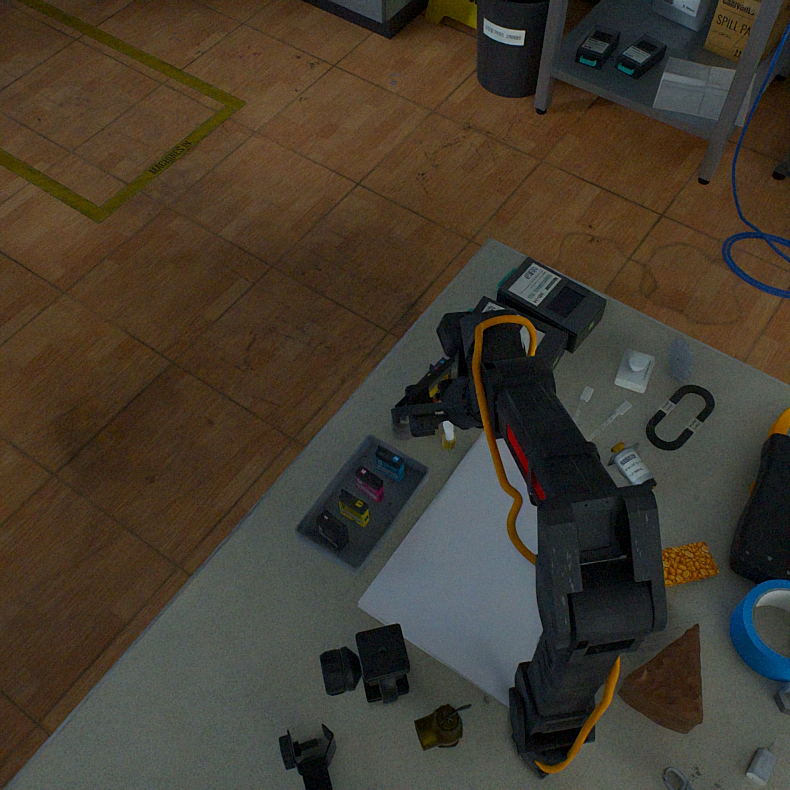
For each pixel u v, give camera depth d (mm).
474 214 2542
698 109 2512
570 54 2660
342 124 2764
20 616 1884
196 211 2555
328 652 952
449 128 2751
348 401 1226
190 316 2338
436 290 2383
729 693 1002
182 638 1040
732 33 2577
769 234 2475
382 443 1164
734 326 2307
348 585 1074
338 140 2723
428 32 3025
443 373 1178
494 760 963
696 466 1164
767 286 2371
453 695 1001
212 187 2610
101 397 2195
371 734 978
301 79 2888
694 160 2660
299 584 1076
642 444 1183
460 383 977
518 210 2550
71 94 2848
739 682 1009
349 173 2641
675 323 2314
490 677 1008
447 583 1071
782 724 984
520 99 2825
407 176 2632
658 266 2426
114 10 3101
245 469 2078
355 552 1094
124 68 2922
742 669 1017
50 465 2088
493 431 807
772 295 2365
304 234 2502
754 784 950
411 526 1118
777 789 947
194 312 2345
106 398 2193
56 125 2765
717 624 1046
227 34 3024
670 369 1249
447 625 1042
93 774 959
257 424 2148
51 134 2742
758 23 2177
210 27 3046
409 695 1001
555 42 2561
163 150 2700
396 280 2404
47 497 2041
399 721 986
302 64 2932
